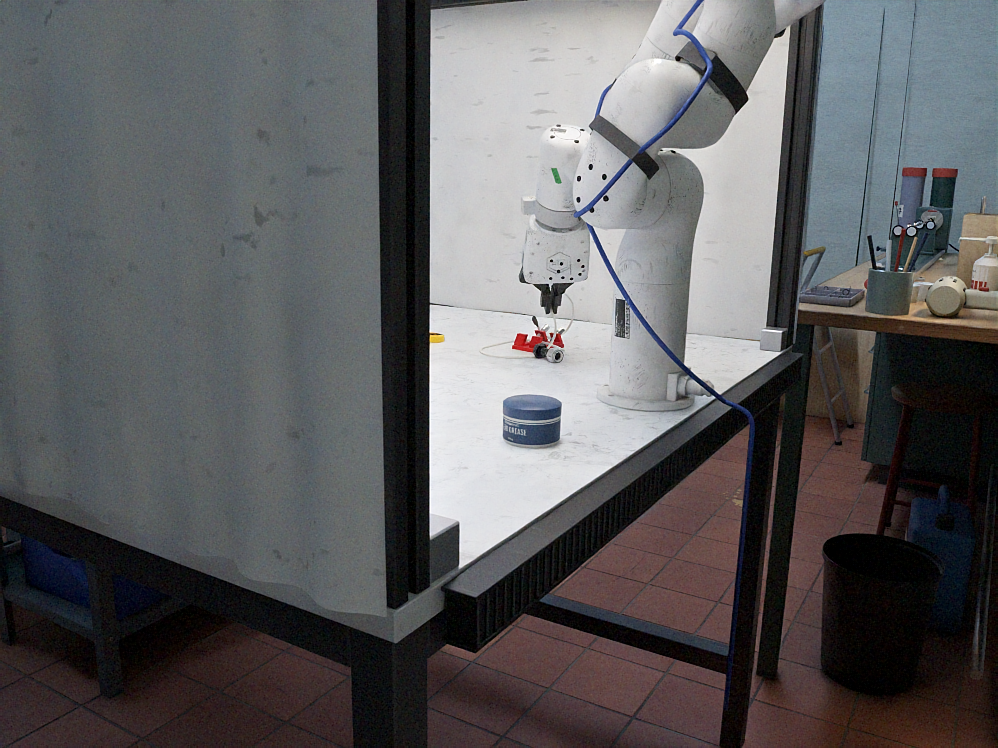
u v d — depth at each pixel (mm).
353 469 539
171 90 564
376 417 527
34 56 649
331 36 484
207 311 594
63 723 1728
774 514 1872
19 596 1942
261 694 1853
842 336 4029
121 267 628
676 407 1070
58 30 615
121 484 675
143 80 588
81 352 670
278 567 598
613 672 1967
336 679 1917
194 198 576
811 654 2051
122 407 654
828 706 1844
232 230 553
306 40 495
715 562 2547
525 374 1249
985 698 1872
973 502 2462
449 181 1825
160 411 642
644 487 864
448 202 1837
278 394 568
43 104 653
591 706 1838
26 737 1679
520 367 1294
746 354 1424
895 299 1686
